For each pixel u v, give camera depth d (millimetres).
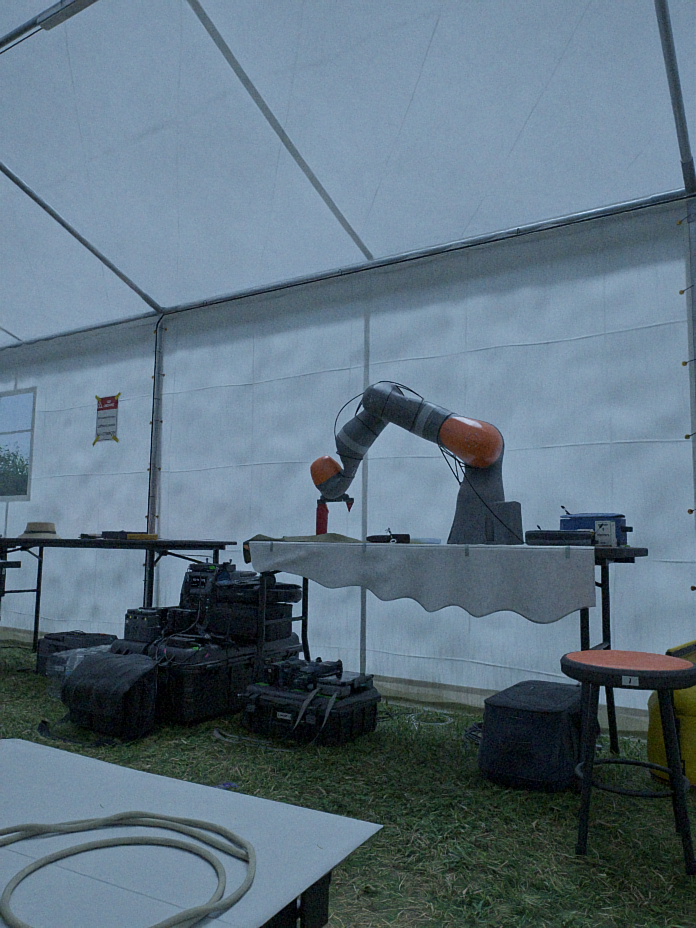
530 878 1567
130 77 2926
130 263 4096
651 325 2830
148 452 4323
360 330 3581
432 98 2716
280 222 3504
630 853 1703
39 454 4913
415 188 3132
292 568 2736
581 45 2430
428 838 1772
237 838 669
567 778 2110
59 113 3189
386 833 1785
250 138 3066
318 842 679
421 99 2729
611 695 2477
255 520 3817
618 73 2493
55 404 4865
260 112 2935
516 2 2345
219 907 544
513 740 2131
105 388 4606
